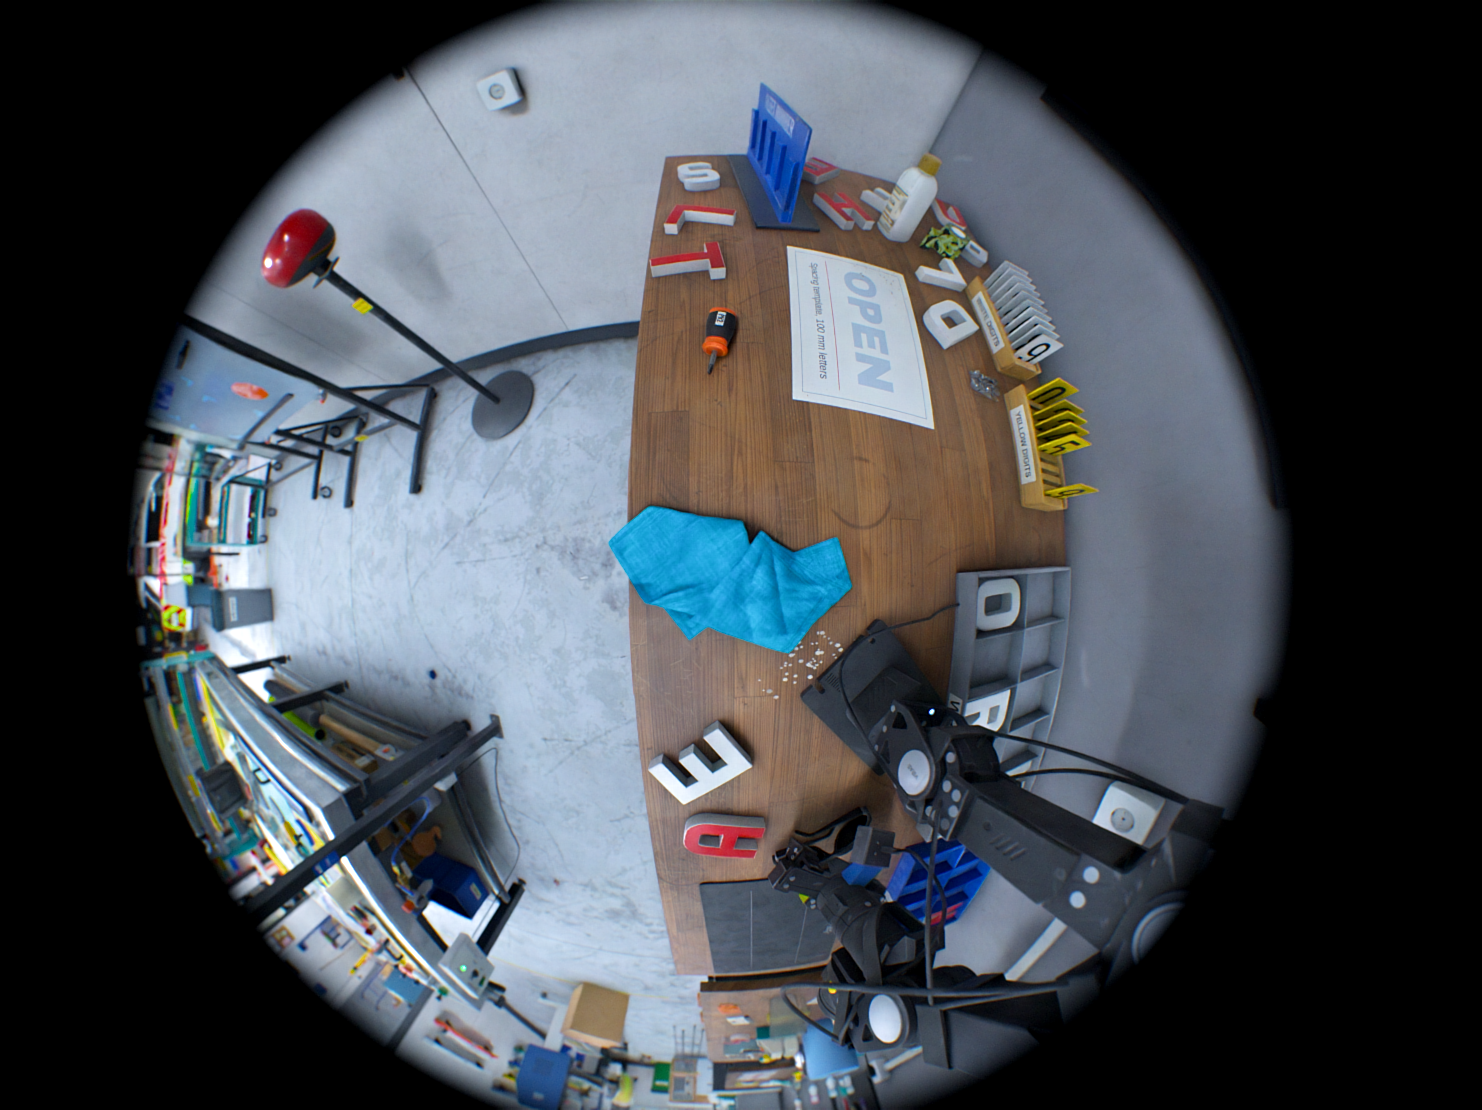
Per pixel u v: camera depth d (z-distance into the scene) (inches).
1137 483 6.99
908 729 8.10
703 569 11.81
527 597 47.63
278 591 47.63
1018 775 5.66
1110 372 7.01
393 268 18.41
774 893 12.00
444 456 47.63
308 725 34.94
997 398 12.20
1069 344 9.06
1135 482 7.10
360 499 47.63
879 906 5.85
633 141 13.50
